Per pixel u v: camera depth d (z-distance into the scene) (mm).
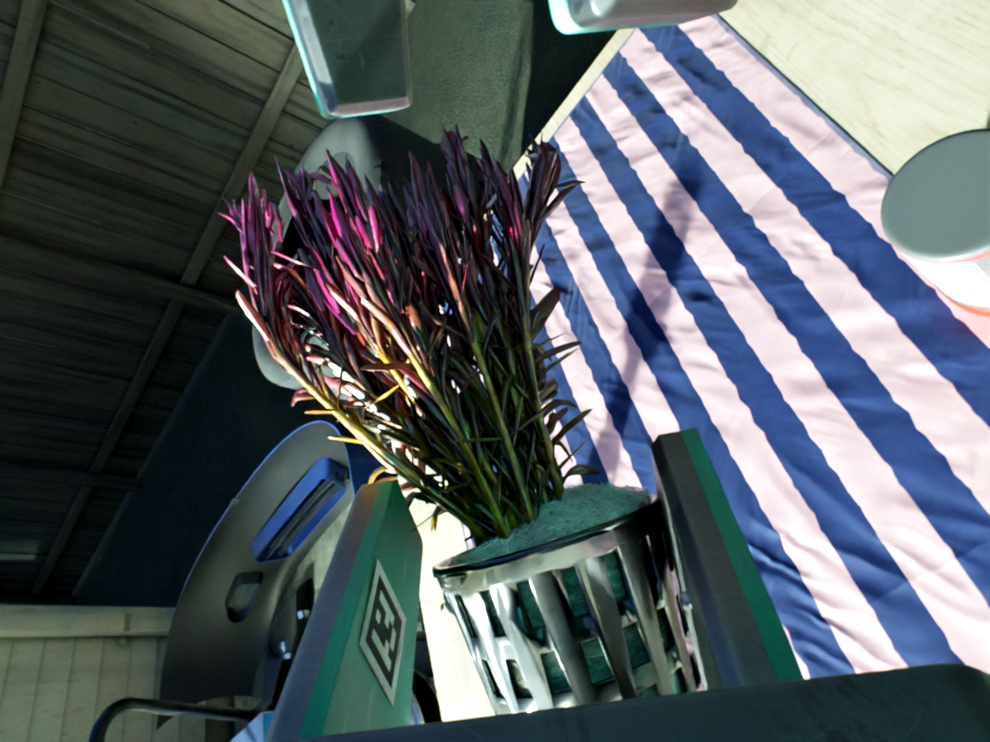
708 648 89
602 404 637
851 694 64
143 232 4268
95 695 2882
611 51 754
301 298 147
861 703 63
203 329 4994
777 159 547
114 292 4558
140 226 4231
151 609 3226
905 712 62
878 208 472
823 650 433
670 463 118
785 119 550
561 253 739
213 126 3865
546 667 117
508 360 137
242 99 3796
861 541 430
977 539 382
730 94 602
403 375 146
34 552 6613
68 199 3983
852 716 62
